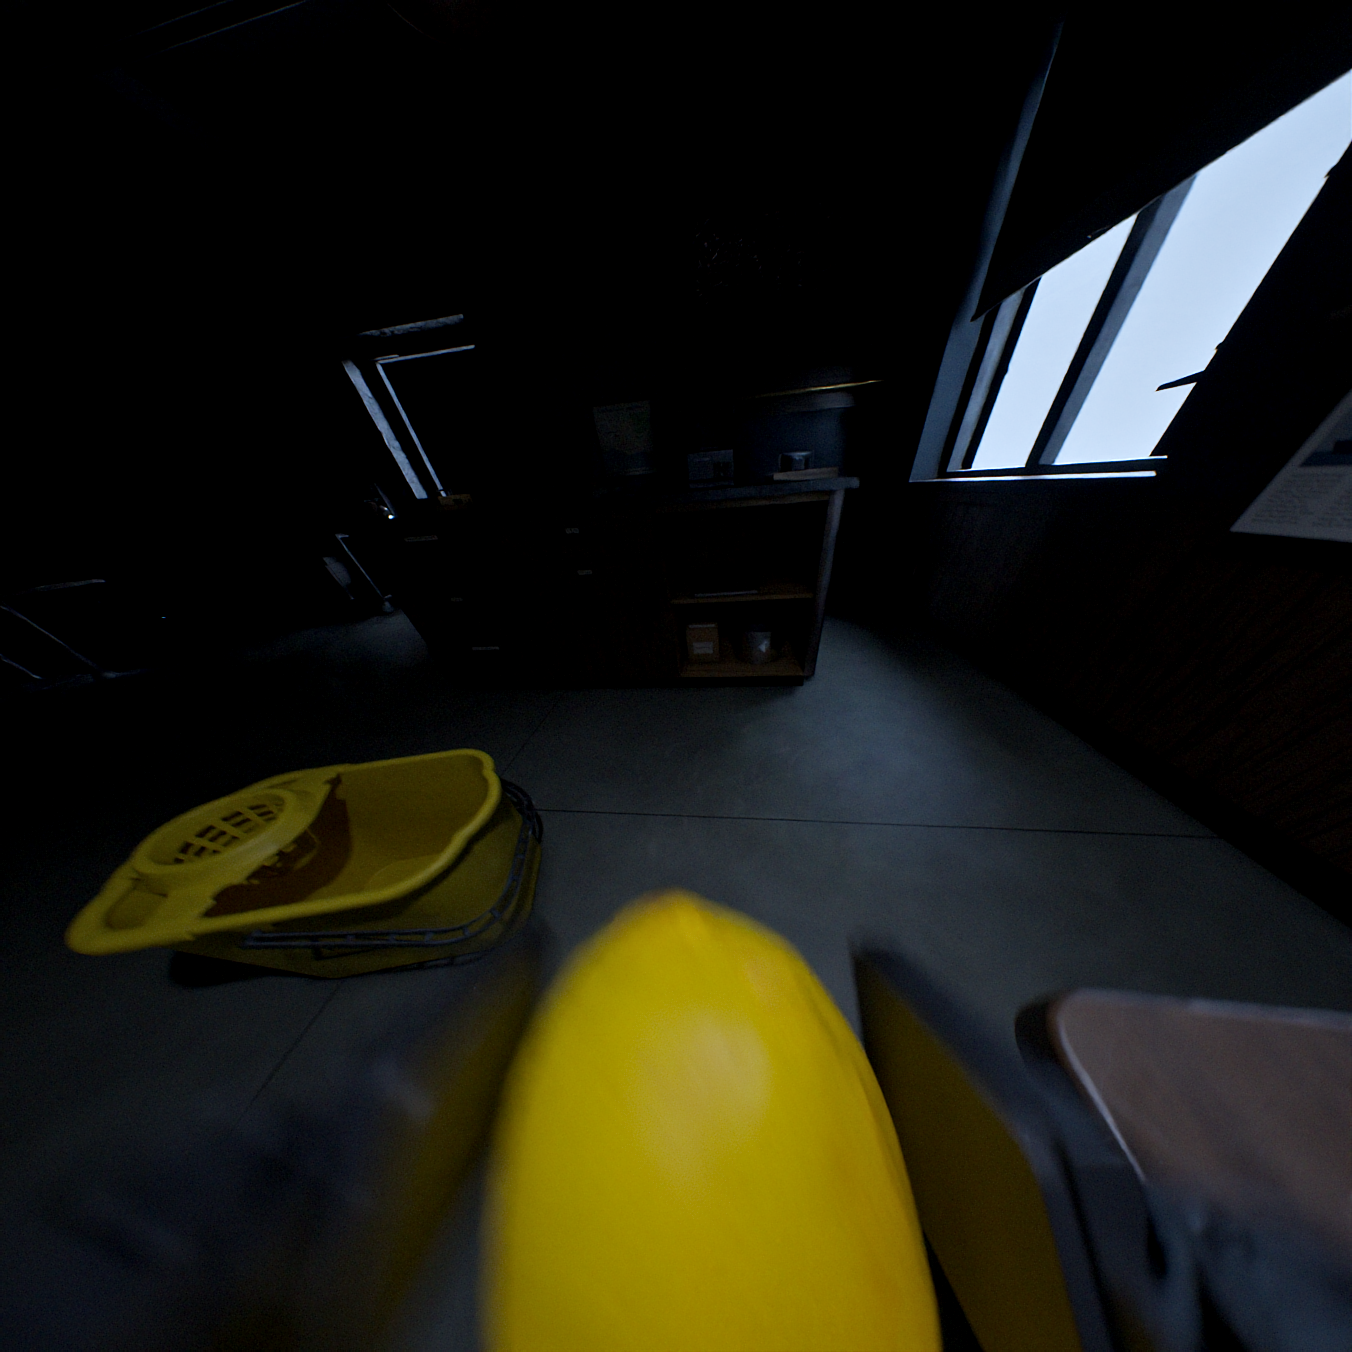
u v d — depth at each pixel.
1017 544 1.302
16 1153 0.517
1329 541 0.623
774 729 1.256
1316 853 0.657
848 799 0.958
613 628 1.324
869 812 0.916
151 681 2.195
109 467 2.847
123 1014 0.658
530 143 1.765
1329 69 0.655
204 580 3.167
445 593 1.294
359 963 0.634
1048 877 0.738
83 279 2.268
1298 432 0.652
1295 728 0.678
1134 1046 0.111
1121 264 1.075
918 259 1.873
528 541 1.132
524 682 1.656
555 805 1.025
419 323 2.258
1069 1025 0.116
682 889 0.779
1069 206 1.140
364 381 2.567
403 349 2.489
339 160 1.837
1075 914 0.675
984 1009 0.568
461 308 2.181
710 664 1.535
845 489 0.967
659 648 1.365
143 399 2.689
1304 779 0.667
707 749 1.189
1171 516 0.851
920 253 1.853
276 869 0.577
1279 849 0.699
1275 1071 0.104
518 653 1.453
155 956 0.745
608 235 1.936
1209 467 0.784
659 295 2.066
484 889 0.598
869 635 1.915
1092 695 1.052
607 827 0.942
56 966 0.744
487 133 1.750
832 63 1.546
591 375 2.336
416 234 2.002
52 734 1.676
